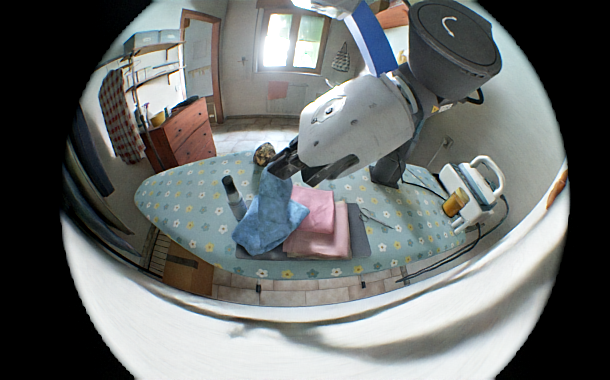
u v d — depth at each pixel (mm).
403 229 329
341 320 219
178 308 138
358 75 1910
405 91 88
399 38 772
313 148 115
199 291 627
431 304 131
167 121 672
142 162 704
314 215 296
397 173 401
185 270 599
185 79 1569
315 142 117
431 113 90
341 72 2057
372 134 97
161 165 795
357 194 381
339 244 259
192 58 1245
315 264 253
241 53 1535
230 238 254
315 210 305
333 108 118
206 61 1428
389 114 85
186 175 331
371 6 567
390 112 84
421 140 942
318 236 273
